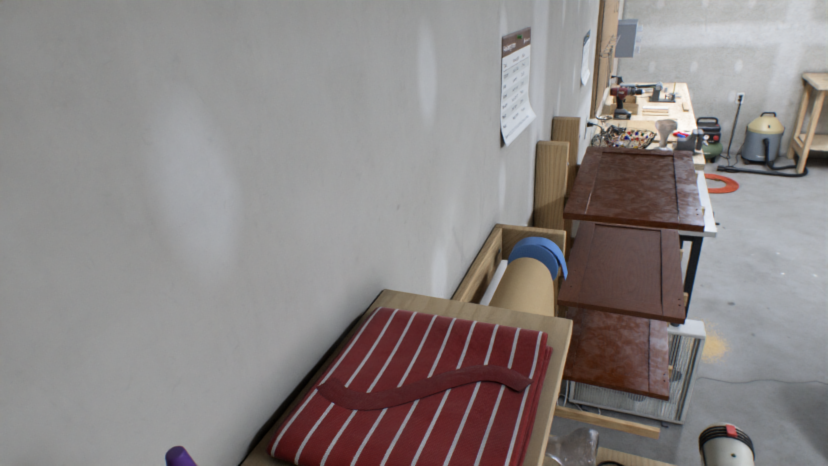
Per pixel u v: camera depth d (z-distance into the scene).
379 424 0.412
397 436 0.399
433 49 0.673
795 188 4.701
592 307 1.478
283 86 0.398
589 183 1.549
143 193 0.294
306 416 0.420
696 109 5.551
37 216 0.242
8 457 0.243
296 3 0.401
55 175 0.248
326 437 0.400
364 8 0.498
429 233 0.740
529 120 1.245
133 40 0.277
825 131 5.213
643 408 2.474
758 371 2.689
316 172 0.454
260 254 0.396
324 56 0.445
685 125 3.585
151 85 0.291
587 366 1.661
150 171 0.297
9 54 0.224
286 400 0.453
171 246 0.317
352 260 0.535
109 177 0.274
